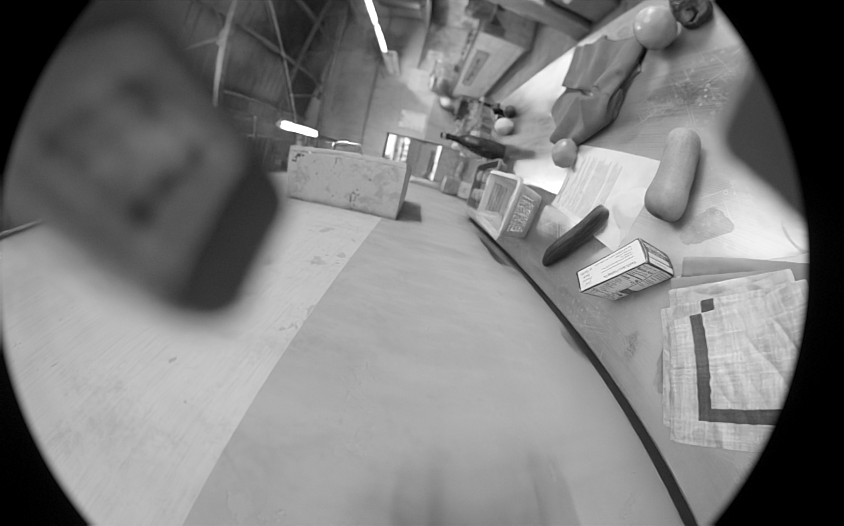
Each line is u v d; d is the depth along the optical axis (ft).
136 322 0.428
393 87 14.839
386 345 0.755
